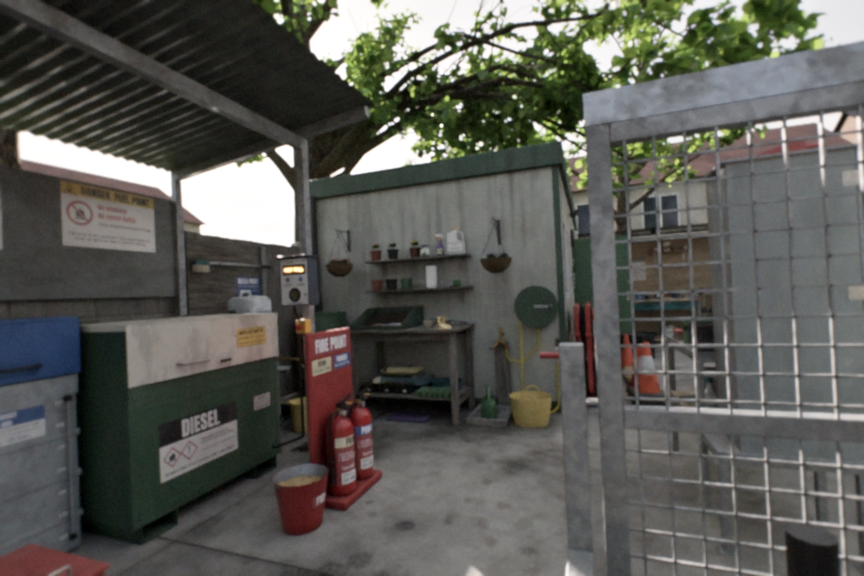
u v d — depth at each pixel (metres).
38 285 2.513
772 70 0.678
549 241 4.125
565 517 2.210
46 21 1.549
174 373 2.315
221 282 3.766
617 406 0.743
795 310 0.656
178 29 1.898
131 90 2.264
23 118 2.365
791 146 1.812
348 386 2.818
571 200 5.936
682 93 0.717
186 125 2.723
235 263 3.926
